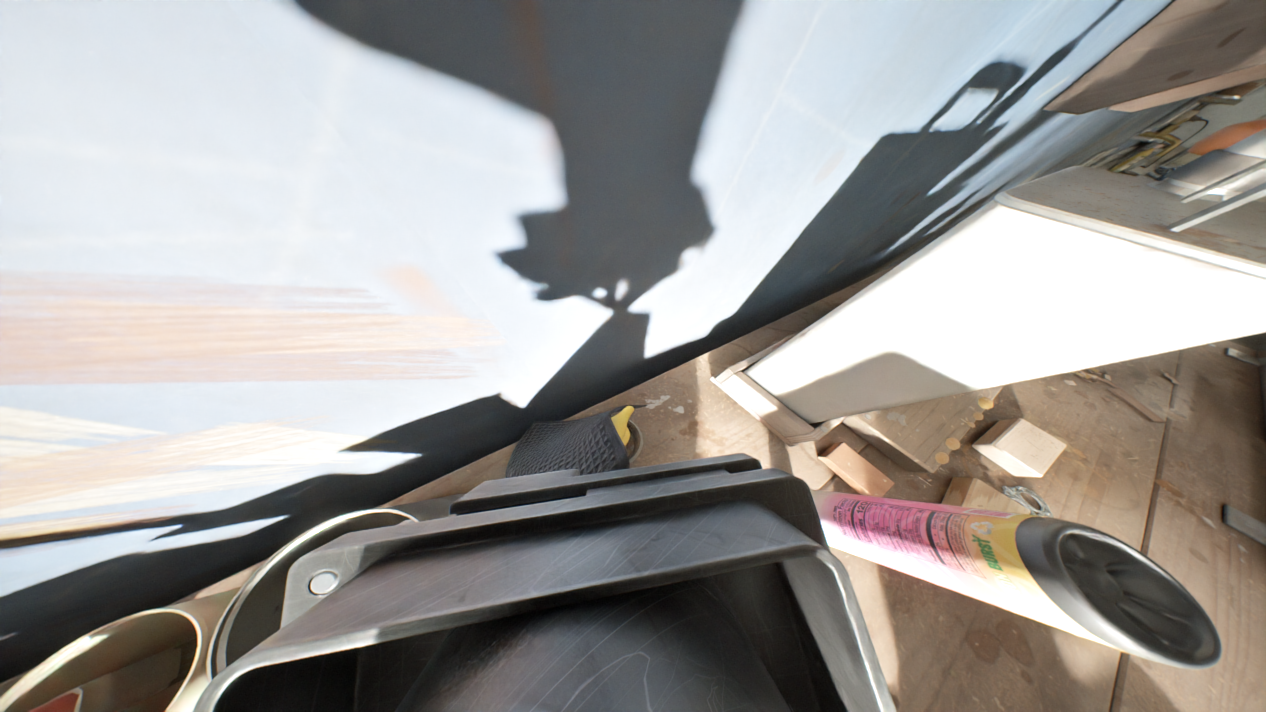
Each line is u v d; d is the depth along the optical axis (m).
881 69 0.138
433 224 0.097
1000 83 0.211
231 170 0.064
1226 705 0.207
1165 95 0.429
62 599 0.184
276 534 0.272
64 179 0.055
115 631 0.148
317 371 0.124
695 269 0.227
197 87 0.054
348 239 0.088
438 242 0.103
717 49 0.093
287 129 0.063
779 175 0.172
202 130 0.058
